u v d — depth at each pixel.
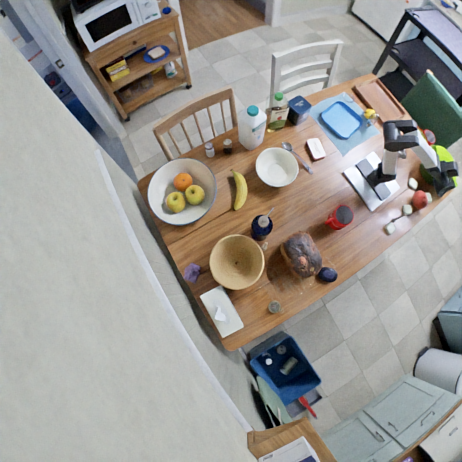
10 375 0.135
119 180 0.974
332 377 1.658
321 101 1.209
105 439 0.191
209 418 0.480
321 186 1.124
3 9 0.589
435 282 1.778
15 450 0.088
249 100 2.053
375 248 1.075
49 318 0.234
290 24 2.275
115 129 1.901
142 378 0.356
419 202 1.048
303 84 1.319
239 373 1.117
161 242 1.192
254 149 1.154
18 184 0.279
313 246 0.986
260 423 0.837
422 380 1.504
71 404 0.185
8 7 0.602
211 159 1.144
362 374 1.656
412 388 1.360
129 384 0.311
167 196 1.100
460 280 1.777
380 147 1.167
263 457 0.521
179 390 0.450
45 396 0.159
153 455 0.237
